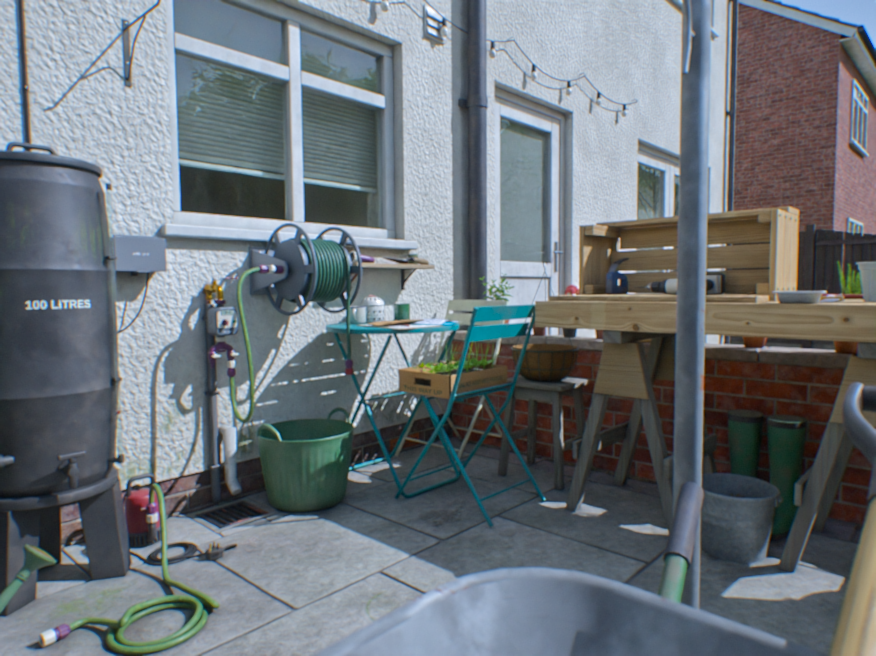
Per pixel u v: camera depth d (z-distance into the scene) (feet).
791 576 5.947
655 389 8.777
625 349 7.042
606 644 1.742
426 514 7.647
